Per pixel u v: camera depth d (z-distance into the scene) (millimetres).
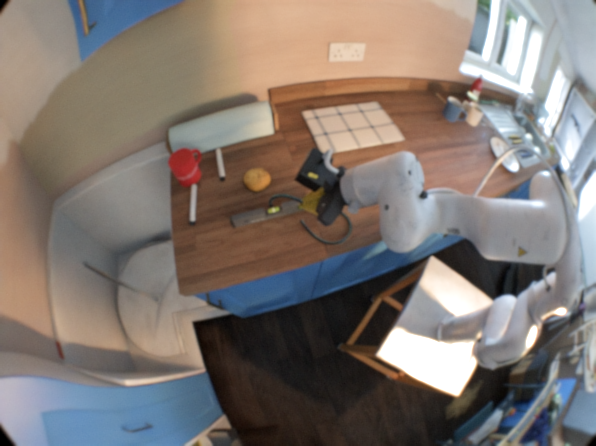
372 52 787
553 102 1389
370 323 1390
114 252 1384
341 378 1234
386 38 726
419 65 873
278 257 624
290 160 763
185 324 1268
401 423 1041
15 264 244
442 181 744
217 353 1286
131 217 1158
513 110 1100
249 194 706
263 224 664
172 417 577
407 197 340
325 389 1203
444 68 896
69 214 877
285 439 981
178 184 722
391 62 845
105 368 763
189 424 643
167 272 1270
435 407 1067
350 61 814
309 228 661
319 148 780
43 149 470
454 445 618
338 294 1475
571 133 1290
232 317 1396
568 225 146
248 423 1071
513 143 911
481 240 263
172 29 481
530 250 195
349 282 1325
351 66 837
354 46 741
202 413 827
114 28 166
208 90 759
